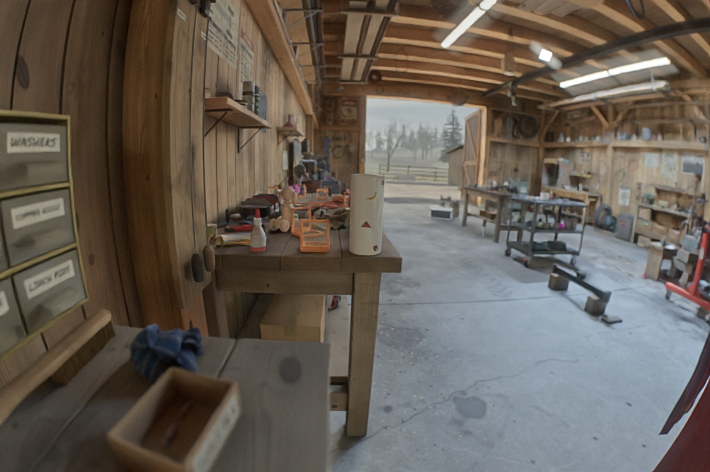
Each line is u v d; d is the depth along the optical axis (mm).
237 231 1194
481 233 5286
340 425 1237
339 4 3934
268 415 260
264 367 334
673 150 3837
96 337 316
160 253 693
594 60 4090
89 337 299
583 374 1419
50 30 336
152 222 675
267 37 2002
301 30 2802
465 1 2465
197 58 689
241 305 1742
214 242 1020
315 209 1456
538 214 8106
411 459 1041
